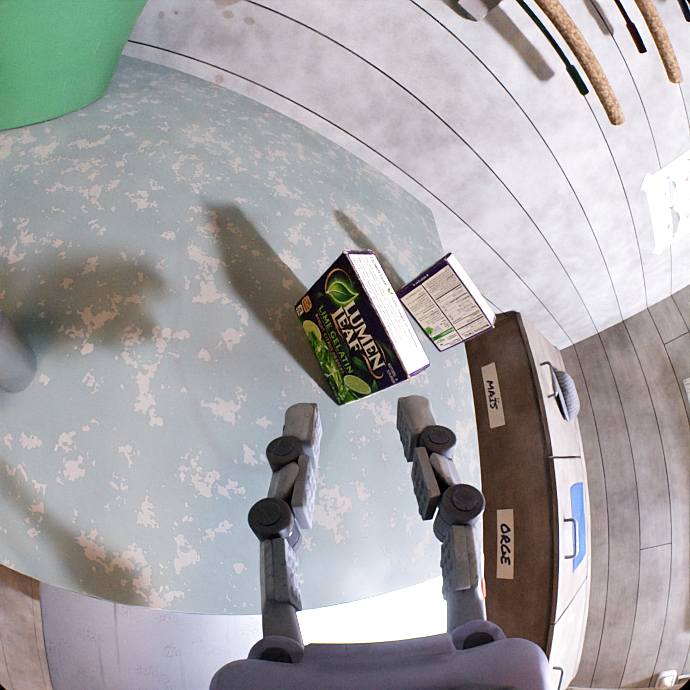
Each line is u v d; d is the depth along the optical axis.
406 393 0.252
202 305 0.174
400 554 0.178
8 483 0.064
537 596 0.403
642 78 0.155
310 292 0.198
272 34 0.240
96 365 0.120
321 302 0.191
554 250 0.551
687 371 0.481
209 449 0.142
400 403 0.110
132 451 0.116
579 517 0.553
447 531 0.067
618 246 0.488
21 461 0.074
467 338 0.280
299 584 0.059
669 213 0.348
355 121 0.370
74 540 0.077
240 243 0.212
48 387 0.098
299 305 0.211
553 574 0.405
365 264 0.171
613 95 0.166
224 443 0.148
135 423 0.123
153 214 0.173
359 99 0.336
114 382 0.124
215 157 0.234
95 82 0.137
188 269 0.177
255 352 0.184
